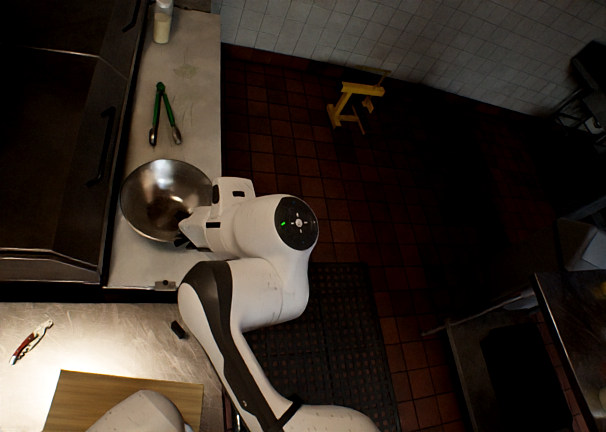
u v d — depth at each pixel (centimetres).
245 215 48.8
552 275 146.4
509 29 284.2
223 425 79.2
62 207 73.2
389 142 293.6
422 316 221.1
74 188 77.5
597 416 117.1
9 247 65.3
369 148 281.5
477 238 273.7
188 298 42.5
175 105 119.6
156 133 111.5
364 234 237.7
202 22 147.0
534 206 324.0
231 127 245.0
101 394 72.8
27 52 89.2
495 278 247.7
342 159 265.3
